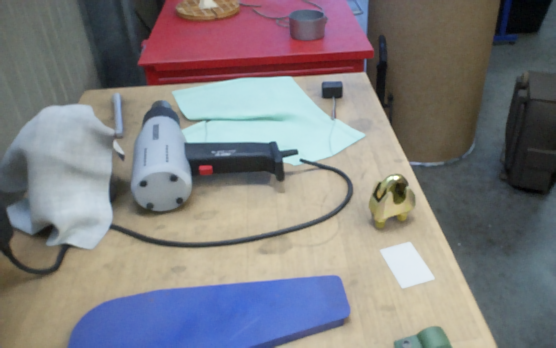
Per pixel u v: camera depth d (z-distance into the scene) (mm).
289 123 897
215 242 638
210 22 1312
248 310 541
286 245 642
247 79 1056
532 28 3671
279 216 690
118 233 662
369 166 790
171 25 1292
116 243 647
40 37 1156
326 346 519
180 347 503
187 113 918
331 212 686
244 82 1042
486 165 2270
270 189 741
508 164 2080
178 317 533
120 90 1018
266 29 1268
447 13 1864
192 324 526
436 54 1956
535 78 2021
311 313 537
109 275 601
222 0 1417
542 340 1500
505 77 3053
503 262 1769
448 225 1931
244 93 1001
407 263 615
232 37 1220
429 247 639
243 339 511
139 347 502
